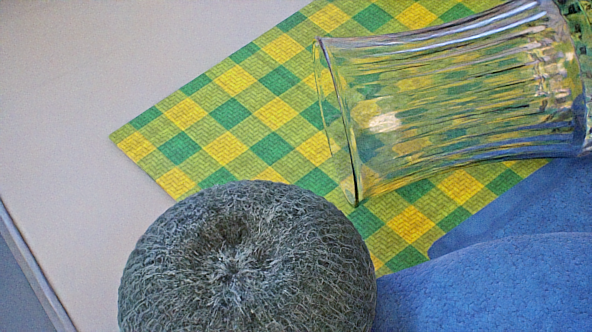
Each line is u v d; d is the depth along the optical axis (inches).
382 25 20.21
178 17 20.83
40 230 18.35
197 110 19.40
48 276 17.87
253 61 19.94
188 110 19.41
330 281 15.40
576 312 15.27
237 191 16.32
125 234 18.18
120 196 18.62
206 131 19.12
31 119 19.69
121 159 19.05
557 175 17.91
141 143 19.08
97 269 17.84
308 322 15.20
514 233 17.42
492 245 16.30
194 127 19.19
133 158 18.91
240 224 16.11
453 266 16.25
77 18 21.00
